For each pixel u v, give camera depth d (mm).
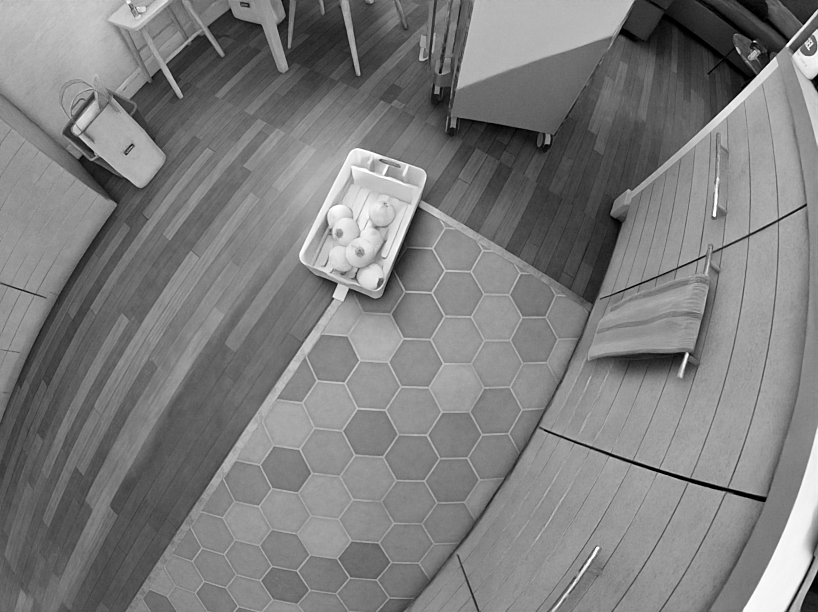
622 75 1480
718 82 1541
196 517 839
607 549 334
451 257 1151
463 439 954
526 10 761
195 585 737
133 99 1441
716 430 301
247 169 1272
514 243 1166
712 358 385
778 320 282
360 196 1187
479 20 826
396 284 1121
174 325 1068
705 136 681
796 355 228
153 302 1094
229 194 1236
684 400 398
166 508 841
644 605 204
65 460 856
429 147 1297
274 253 1157
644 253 793
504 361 1034
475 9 795
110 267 1137
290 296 1108
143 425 941
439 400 997
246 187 1245
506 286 1116
